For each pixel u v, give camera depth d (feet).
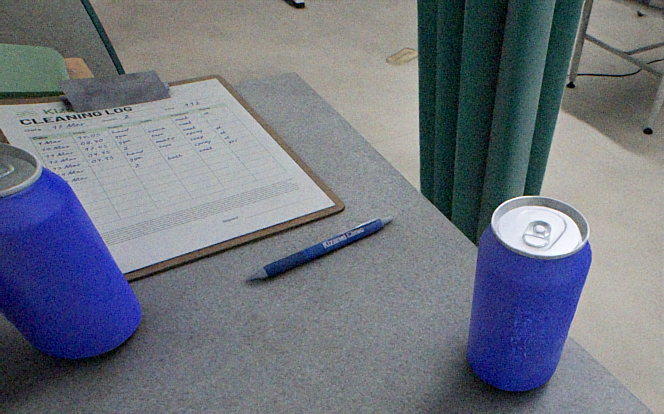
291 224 1.540
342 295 1.378
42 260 0.984
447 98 3.767
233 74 8.563
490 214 4.173
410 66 9.186
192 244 1.449
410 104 8.296
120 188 1.591
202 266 1.416
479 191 4.257
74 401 1.126
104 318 1.130
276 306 1.338
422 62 3.824
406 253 1.505
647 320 5.506
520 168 3.990
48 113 1.820
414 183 6.906
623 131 8.121
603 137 7.969
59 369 1.176
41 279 1.003
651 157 7.663
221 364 1.210
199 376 1.185
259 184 1.650
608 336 5.326
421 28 3.664
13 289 1.002
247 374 1.196
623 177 7.279
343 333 1.293
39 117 1.799
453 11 3.363
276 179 1.674
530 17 3.061
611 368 5.054
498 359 1.099
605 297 5.700
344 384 1.193
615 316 5.519
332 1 10.942
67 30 5.359
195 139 1.794
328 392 1.176
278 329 1.288
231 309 1.322
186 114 1.896
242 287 1.374
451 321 1.341
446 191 4.336
